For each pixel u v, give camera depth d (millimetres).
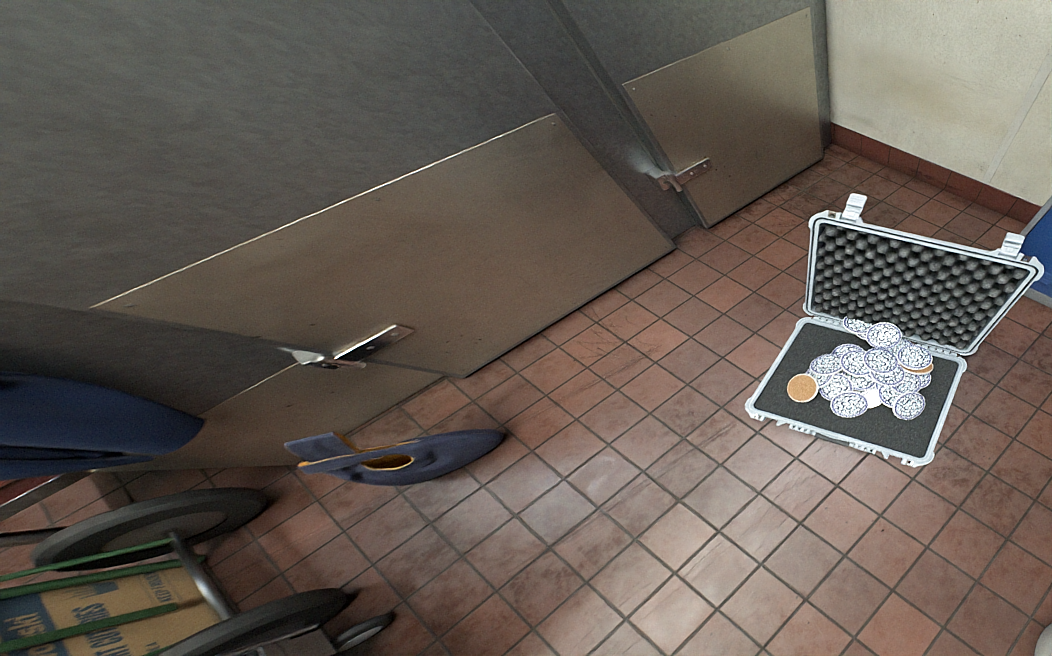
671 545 940
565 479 1011
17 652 655
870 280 898
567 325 1235
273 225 638
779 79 1162
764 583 905
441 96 670
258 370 815
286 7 506
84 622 726
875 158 1624
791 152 1448
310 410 945
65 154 472
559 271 1097
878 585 906
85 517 955
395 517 963
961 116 1234
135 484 992
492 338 1099
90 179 495
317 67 557
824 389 958
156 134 505
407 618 865
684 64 927
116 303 580
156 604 803
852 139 1602
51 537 724
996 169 1335
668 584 902
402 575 904
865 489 1008
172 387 738
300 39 530
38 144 456
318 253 702
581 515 970
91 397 636
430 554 925
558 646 844
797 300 1292
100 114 469
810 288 980
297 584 893
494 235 899
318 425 985
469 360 1097
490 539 942
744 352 1196
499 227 894
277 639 711
